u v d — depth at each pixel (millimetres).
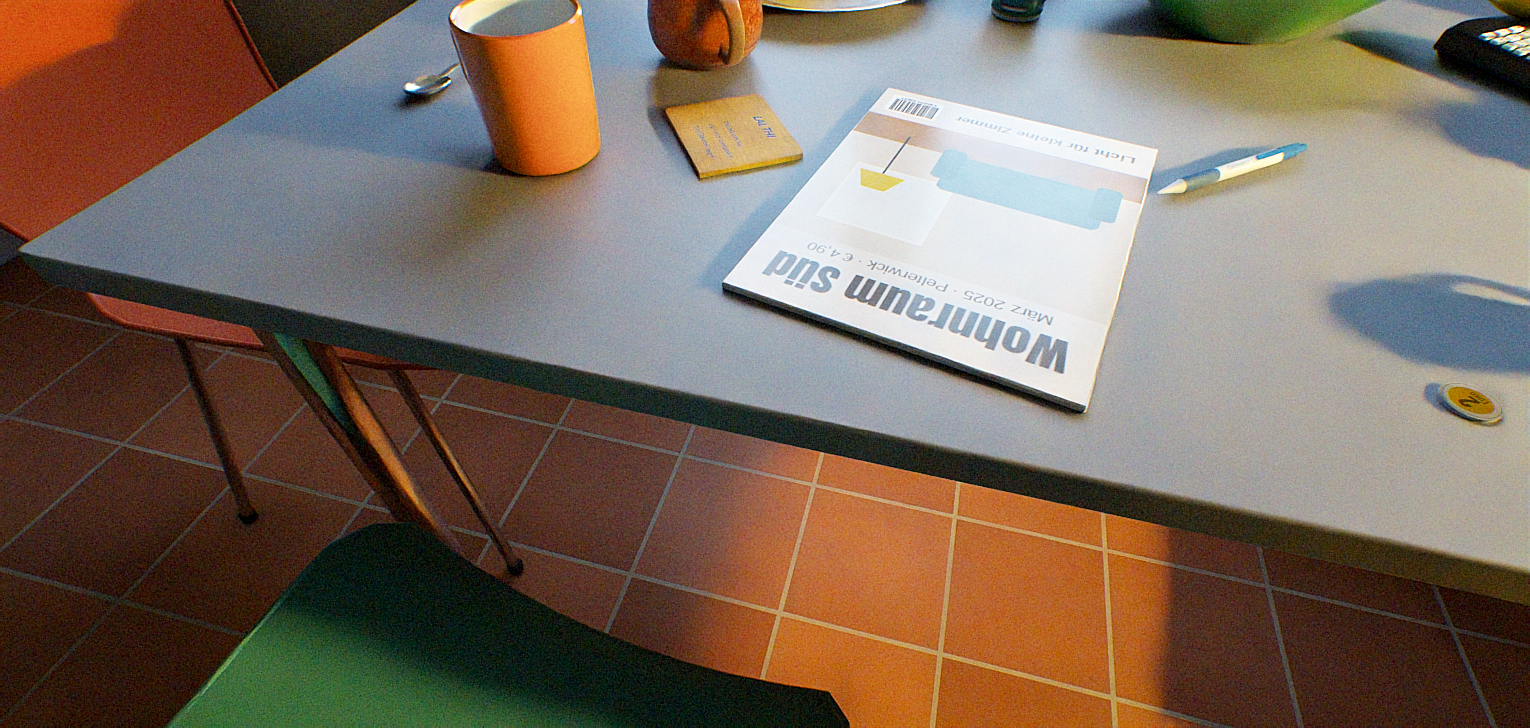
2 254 1569
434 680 544
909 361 379
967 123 539
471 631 570
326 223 457
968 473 349
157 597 1068
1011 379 364
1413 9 692
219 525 1149
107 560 1108
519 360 379
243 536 1136
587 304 407
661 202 475
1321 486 328
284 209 466
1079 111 563
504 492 1195
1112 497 334
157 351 1407
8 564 1104
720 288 417
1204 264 436
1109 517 1172
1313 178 500
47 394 1330
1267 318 404
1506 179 497
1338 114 560
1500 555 306
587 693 542
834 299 404
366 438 632
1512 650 1034
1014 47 641
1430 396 365
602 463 1237
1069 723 958
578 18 442
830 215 458
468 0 456
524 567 1104
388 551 604
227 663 530
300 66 1909
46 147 781
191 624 1041
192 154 509
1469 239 453
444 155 512
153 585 1081
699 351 383
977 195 475
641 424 1295
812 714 521
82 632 1034
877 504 1186
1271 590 1089
